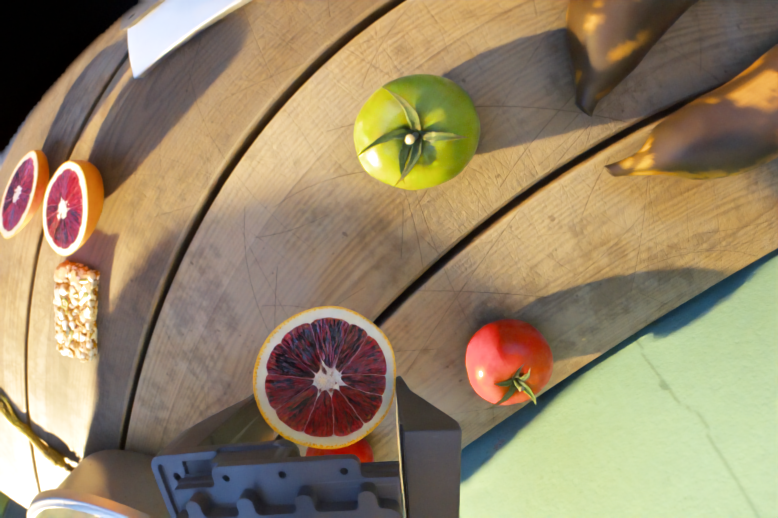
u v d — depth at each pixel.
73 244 0.074
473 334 0.264
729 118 0.121
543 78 0.125
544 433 0.333
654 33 0.084
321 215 0.166
